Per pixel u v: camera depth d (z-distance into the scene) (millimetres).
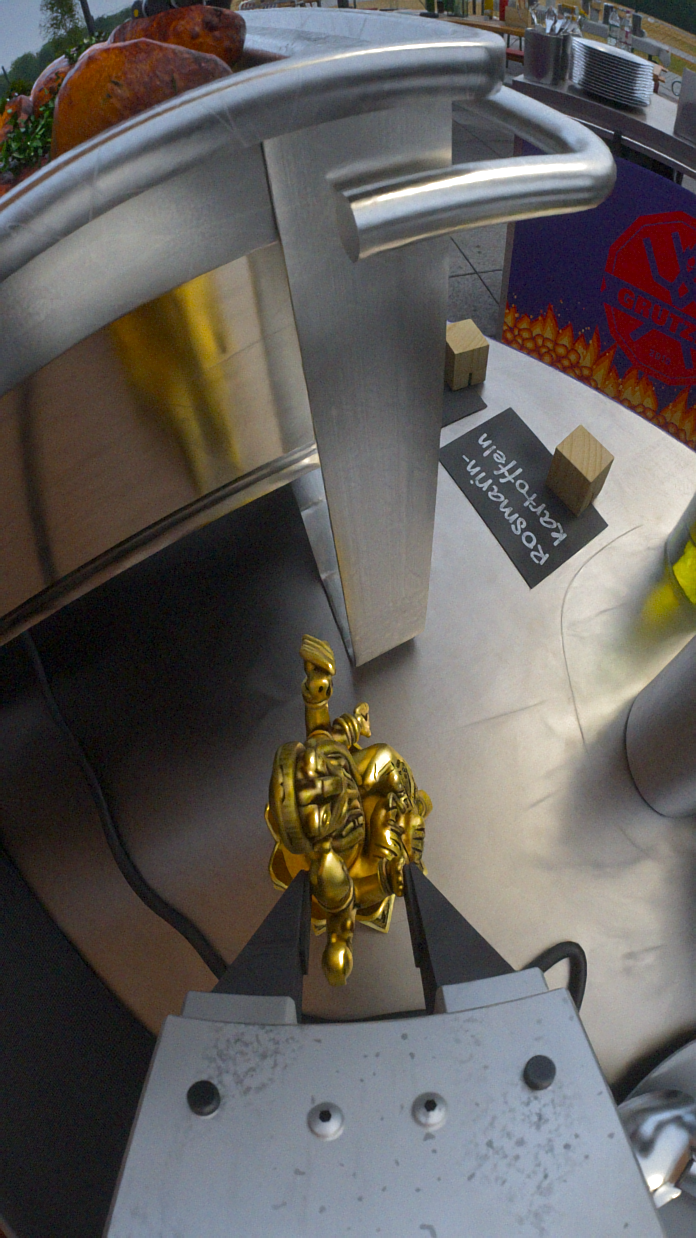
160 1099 61
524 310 1402
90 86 59
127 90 62
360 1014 193
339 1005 196
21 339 74
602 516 281
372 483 146
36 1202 140
